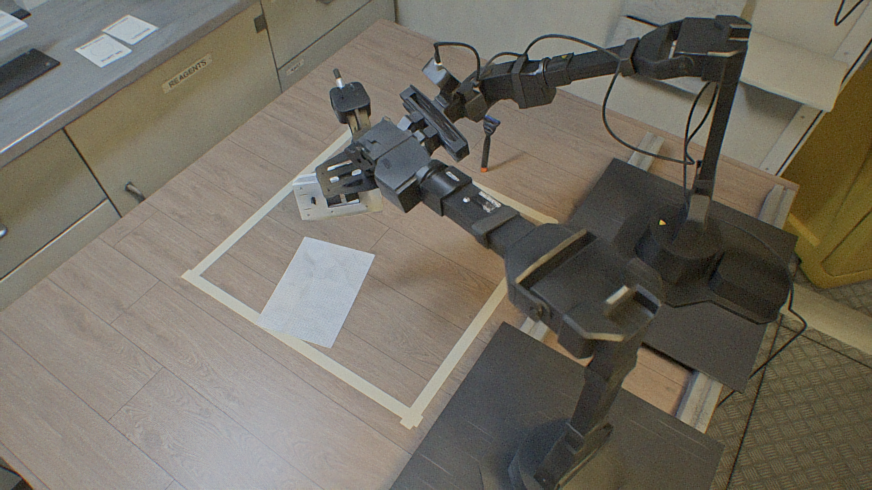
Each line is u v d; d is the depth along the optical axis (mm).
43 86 1144
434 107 882
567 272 493
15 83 1137
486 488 794
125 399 921
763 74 1293
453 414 866
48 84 1148
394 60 1469
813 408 1696
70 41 1237
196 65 1349
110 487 840
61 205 1215
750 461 1602
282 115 1337
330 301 1035
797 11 1315
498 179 1222
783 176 2037
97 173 1255
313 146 1276
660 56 733
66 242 1266
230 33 1395
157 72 1268
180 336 990
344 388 937
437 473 814
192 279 1061
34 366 953
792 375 1759
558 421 777
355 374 952
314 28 1650
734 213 1112
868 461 1604
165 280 1059
